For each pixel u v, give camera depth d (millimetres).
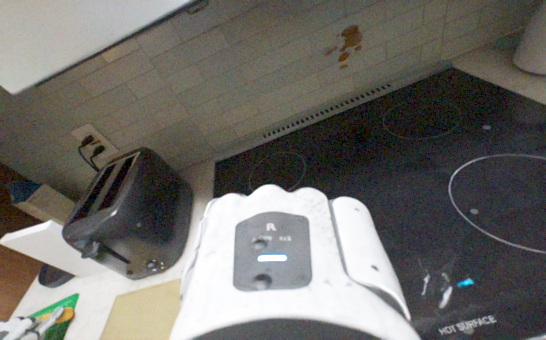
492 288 302
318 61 643
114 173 532
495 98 517
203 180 716
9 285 627
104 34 218
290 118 749
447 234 365
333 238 80
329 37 608
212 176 714
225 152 749
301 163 602
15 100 601
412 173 462
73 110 637
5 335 413
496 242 334
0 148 679
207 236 90
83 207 478
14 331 421
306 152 624
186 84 634
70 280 620
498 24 646
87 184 807
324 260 69
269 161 656
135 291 514
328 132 649
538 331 263
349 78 688
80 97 618
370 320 50
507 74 559
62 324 523
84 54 226
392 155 512
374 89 688
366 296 57
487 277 311
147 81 616
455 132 493
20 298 639
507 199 368
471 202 384
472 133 476
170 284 493
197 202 653
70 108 633
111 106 645
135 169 508
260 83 661
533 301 281
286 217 94
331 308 53
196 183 719
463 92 566
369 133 586
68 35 215
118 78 601
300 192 114
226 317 53
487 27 647
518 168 395
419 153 489
